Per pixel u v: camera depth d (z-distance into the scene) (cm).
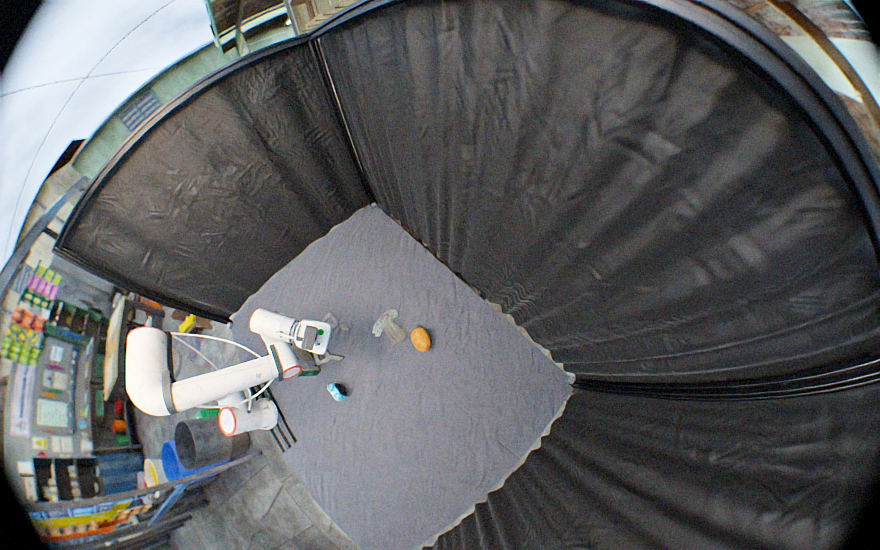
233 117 32.7
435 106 33.5
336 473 47.8
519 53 15.8
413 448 55.5
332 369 68.2
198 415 77.4
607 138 16.5
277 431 51.3
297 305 80.6
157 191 23.5
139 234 22.0
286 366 43.1
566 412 58.3
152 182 20.7
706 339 16.7
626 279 27.7
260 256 74.7
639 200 18.2
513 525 28.6
